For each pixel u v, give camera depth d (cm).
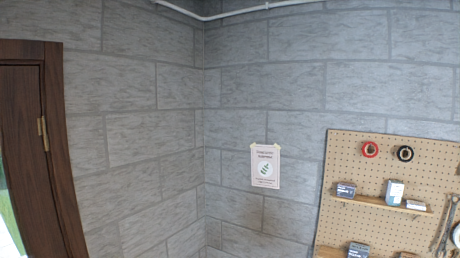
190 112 116.8
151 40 89.6
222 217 131.9
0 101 48.1
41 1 51.2
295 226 108.1
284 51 95.8
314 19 85.9
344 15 79.2
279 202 110.6
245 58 106.5
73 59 64.5
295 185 104.6
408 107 73.7
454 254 67.1
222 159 124.3
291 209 107.8
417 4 63.0
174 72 103.5
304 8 87.0
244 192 120.8
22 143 55.1
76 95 67.6
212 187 131.9
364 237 88.1
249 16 100.9
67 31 60.6
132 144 89.6
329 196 94.0
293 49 93.5
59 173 64.8
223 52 112.2
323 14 83.5
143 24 84.8
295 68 94.8
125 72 82.0
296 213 106.7
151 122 96.4
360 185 86.2
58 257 66.4
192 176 124.3
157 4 88.6
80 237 72.3
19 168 54.9
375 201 79.4
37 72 55.7
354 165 86.3
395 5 67.7
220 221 133.5
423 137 72.2
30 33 51.2
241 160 118.0
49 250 63.7
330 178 92.6
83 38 65.7
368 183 84.3
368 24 75.1
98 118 75.8
